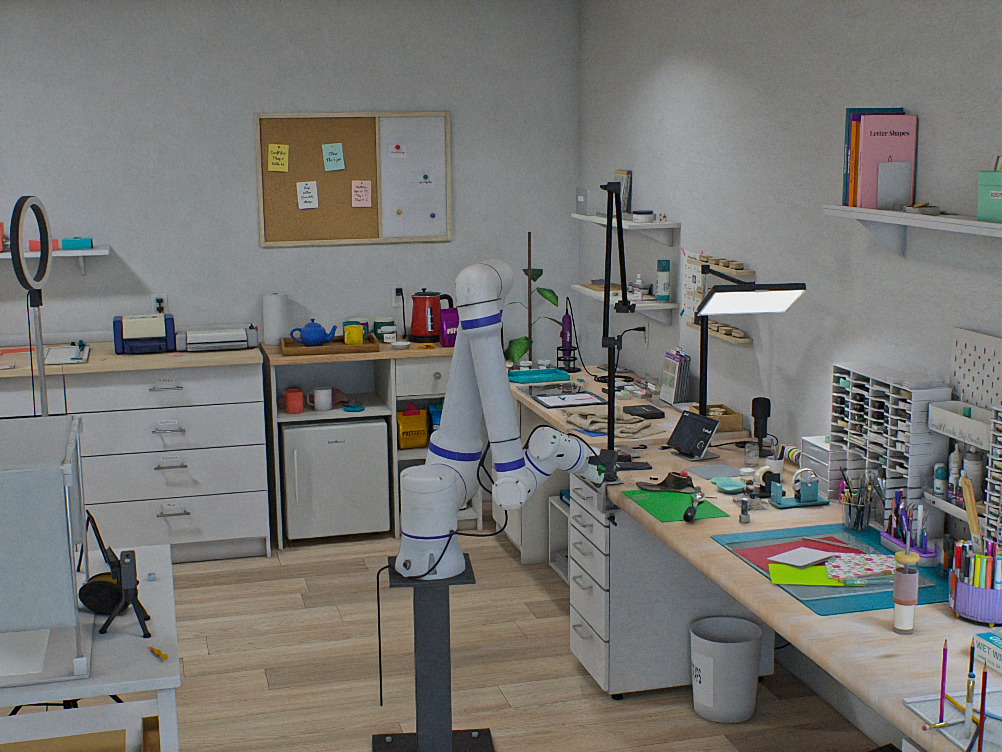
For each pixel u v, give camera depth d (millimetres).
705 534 3574
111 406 5455
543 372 5802
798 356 4336
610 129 5935
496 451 3673
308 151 6039
